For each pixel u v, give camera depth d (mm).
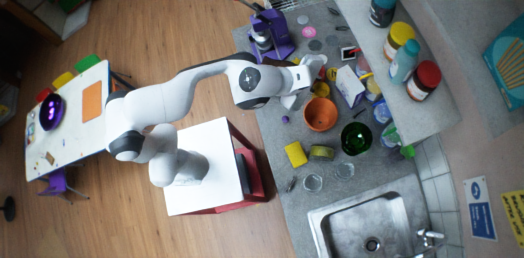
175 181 1381
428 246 885
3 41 3534
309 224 1102
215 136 1412
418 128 650
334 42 1295
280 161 1197
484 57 288
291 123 1232
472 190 612
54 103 1813
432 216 961
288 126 1231
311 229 1093
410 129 654
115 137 701
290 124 1232
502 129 262
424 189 1018
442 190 837
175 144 1068
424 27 683
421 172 1021
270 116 1260
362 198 1083
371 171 1107
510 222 426
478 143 556
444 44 607
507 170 427
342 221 1232
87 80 1989
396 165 1089
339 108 1206
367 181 1099
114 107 732
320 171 1152
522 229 392
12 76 3108
